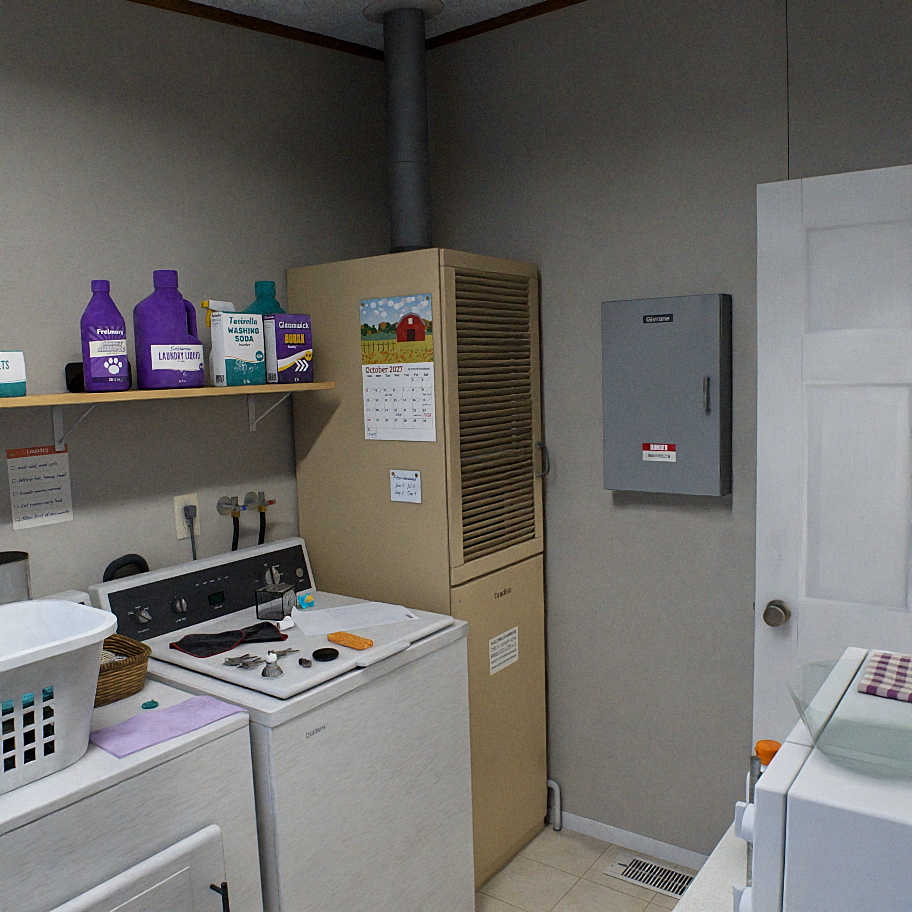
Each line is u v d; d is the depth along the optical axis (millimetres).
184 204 2234
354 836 1824
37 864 1254
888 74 1979
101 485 2068
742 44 2177
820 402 2013
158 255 2176
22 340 1889
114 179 2061
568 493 2643
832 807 736
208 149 2290
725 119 2227
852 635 2023
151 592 2049
